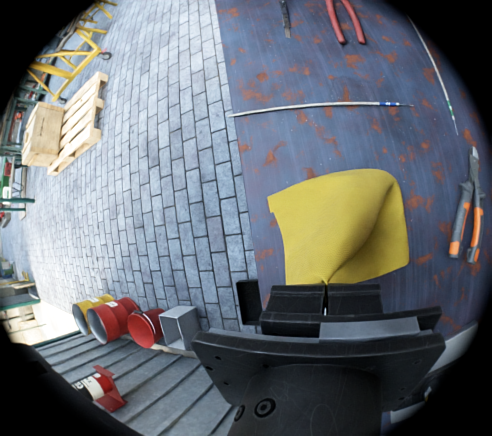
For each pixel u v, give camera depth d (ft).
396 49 0.875
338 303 0.295
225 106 4.247
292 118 1.162
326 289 0.548
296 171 1.164
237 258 4.189
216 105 4.318
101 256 5.907
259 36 1.215
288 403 0.183
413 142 0.909
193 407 2.719
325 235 0.736
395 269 0.950
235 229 4.194
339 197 0.874
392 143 0.959
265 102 1.218
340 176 0.989
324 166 1.107
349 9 0.917
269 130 1.214
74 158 6.561
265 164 1.228
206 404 2.804
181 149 4.651
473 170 0.725
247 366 0.260
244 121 1.270
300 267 0.709
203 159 4.443
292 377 0.215
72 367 3.370
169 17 5.009
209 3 4.437
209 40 4.401
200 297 4.523
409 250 0.937
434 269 0.872
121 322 4.638
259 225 1.247
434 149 0.858
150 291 5.084
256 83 1.235
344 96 1.043
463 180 0.787
